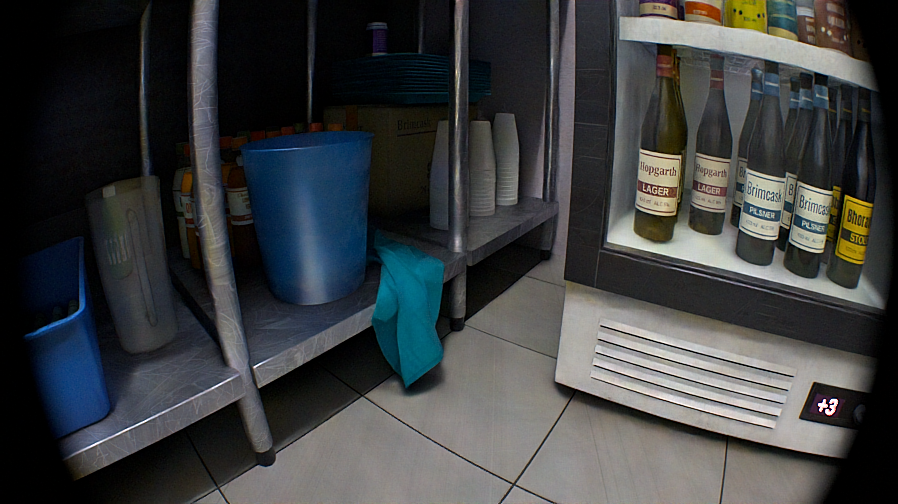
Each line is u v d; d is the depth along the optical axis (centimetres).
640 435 53.4
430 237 87.5
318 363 72.3
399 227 93.7
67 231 61.7
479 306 94.8
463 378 69.8
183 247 71.4
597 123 49.0
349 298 61.0
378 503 44.2
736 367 43.6
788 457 39.7
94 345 32.0
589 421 57.9
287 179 51.2
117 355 39.0
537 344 79.5
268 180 51.4
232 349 41.6
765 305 38.6
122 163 74.0
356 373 70.1
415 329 63.9
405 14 137.0
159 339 44.8
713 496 39.0
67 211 61.2
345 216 57.3
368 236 84.8
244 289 61.7
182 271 66.5
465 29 69.3
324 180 53.2
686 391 48.8
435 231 91.2
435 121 107.2
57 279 41.7
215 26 33.9
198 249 66.6
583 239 53.6
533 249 129.3
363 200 60.8
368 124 96.6
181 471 41.8
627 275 50.5
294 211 52.8
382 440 55.1
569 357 60.6
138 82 60.7
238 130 102.9
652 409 52.9
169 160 86.0
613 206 59.0
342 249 58.3
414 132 101.0
